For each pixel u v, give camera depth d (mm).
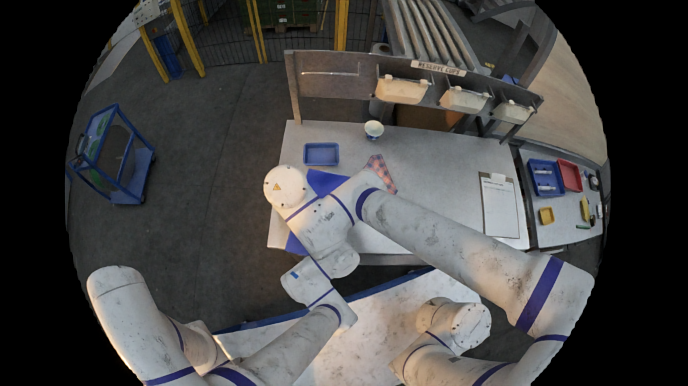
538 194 1034
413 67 801
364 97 972
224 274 1692
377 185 597
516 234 951
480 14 3161
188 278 1654
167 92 2421
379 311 893
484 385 192
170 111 2294
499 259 281
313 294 661
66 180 1623
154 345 165
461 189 1034
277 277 1709
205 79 2483
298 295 670
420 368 474
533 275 223
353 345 837
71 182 1870
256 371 277
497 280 269
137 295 195
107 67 2971
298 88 938
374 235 945
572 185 1102
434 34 1028
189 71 2559
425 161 1081
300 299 677
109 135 1401
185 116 2261
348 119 2267
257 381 245
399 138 1123
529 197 1072
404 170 1058
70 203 1761
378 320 879
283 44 2731
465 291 922
